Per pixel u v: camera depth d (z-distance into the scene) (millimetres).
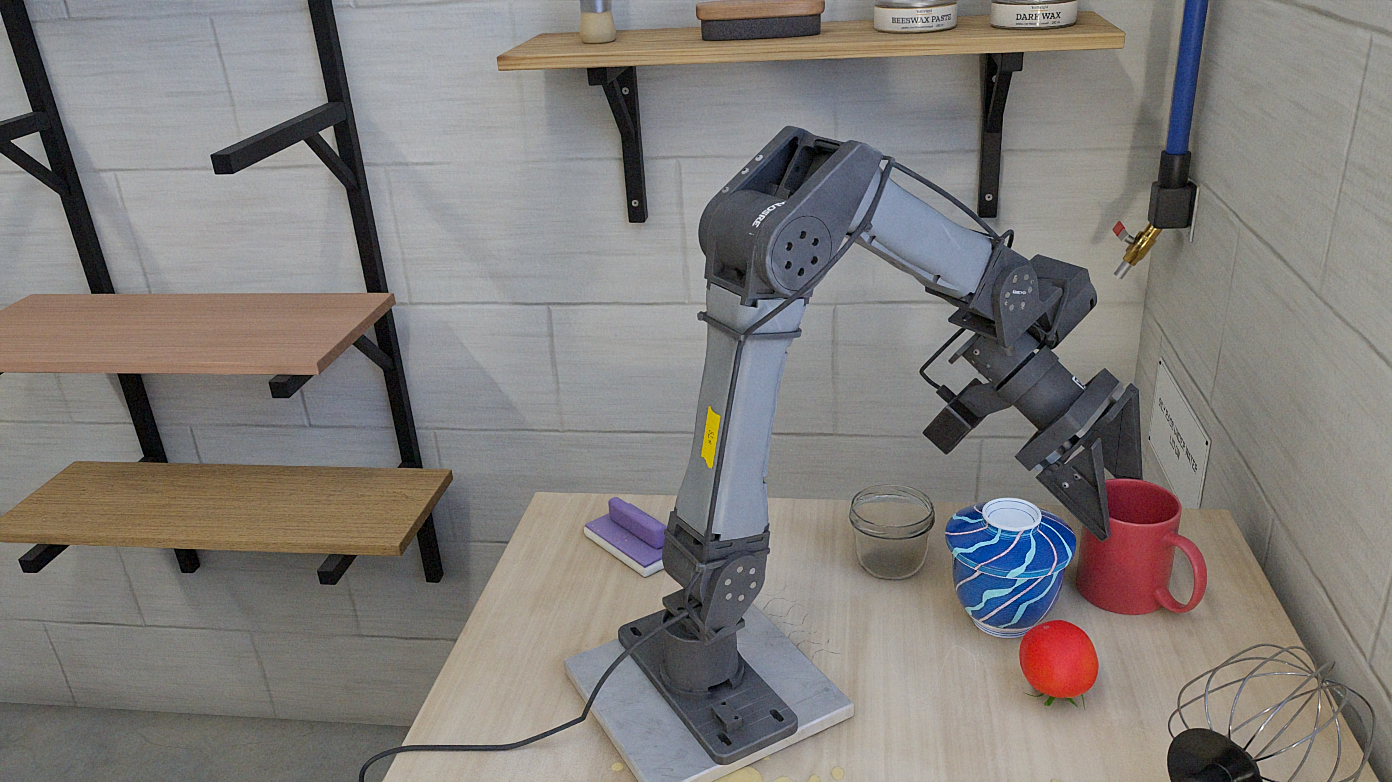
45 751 2123
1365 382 862
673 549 858
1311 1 974
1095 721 860
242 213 1686
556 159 1576
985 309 906
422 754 869
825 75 1471
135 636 2125
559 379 1737
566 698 919
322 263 1705
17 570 2091
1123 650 933
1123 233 1364
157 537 1609
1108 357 1591
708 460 818
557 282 1663
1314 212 963
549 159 1578
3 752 2127
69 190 1682
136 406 1847
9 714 2227
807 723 855
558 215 1614
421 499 1664
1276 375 1048
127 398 1842
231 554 1997
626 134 1500
